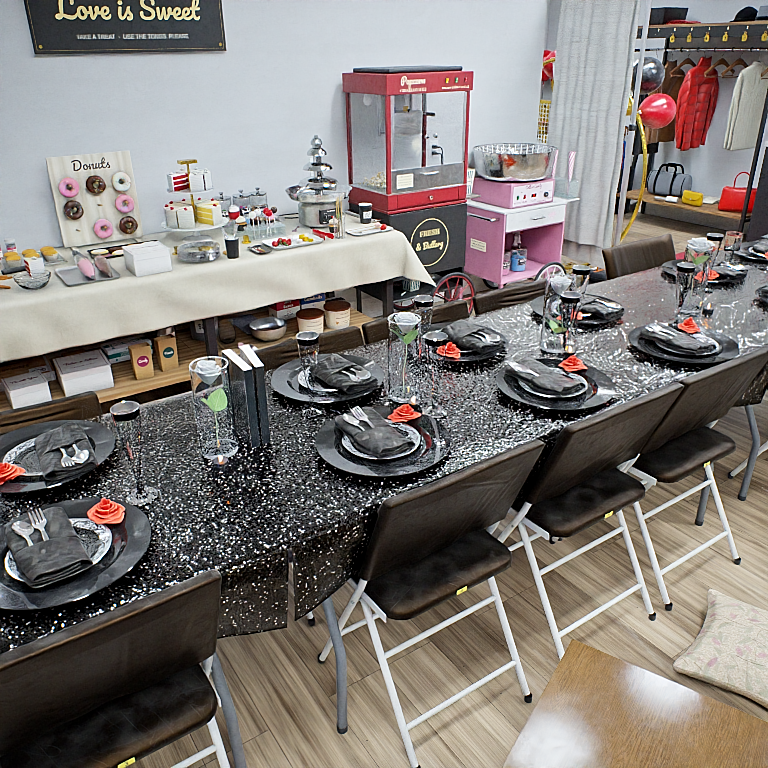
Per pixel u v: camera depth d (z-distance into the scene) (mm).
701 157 6721
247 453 1700
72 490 1569
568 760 1287
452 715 1890
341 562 1543
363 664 2051
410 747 1731
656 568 2222
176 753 1801
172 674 1404
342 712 1810
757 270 2986
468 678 2000
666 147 6999
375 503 1513
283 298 3368
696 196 6366
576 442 1742
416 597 1668
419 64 4207
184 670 1482
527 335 2362
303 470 1629
